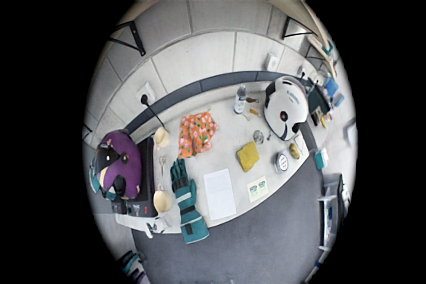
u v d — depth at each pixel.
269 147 0.414
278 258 0.638
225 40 0.258
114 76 0.107
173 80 0.325
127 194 0.191
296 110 0.250
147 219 0.281
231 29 0.222
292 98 0.247
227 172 0.379
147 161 0.334
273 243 0.780
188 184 0.340
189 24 0.167
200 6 0.122
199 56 0.288
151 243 0.736
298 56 0.312
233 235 0.906
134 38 0.084
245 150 0.391
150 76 0.245
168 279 0.476
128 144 0.232
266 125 0.458
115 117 0.224
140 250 0.590
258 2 0.109
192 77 0.359
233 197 0.342
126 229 0.591
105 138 0.109
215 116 0.478
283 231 0.824
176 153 0.411
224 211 0.323
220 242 0.873
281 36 0.226
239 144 0.422
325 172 0.914
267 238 0.833
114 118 0.221
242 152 0.390
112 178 0.117
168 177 0.370
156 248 0.720
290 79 0.253
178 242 0.837
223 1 0.119
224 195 0.346
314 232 0.578
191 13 0.135
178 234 0.887
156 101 0.360
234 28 0.219
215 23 0.190
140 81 0.227
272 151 0.406
